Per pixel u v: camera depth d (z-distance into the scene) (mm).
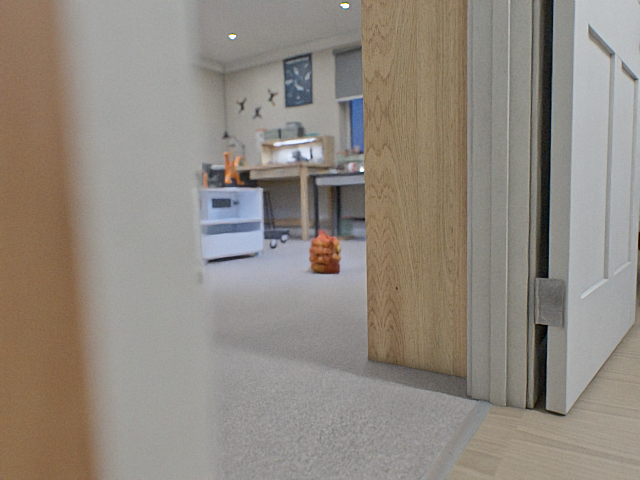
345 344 1550
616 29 1221
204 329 224
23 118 114
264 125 6353
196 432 222
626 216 1525
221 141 6669
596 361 1214
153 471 202
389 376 1264
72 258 126
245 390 1199
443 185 1221
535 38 970
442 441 922
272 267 3361
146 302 197
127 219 188
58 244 122
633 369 1261
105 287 181
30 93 116
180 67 208
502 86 997
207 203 3970
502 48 990
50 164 120
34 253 118
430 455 874
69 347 126
